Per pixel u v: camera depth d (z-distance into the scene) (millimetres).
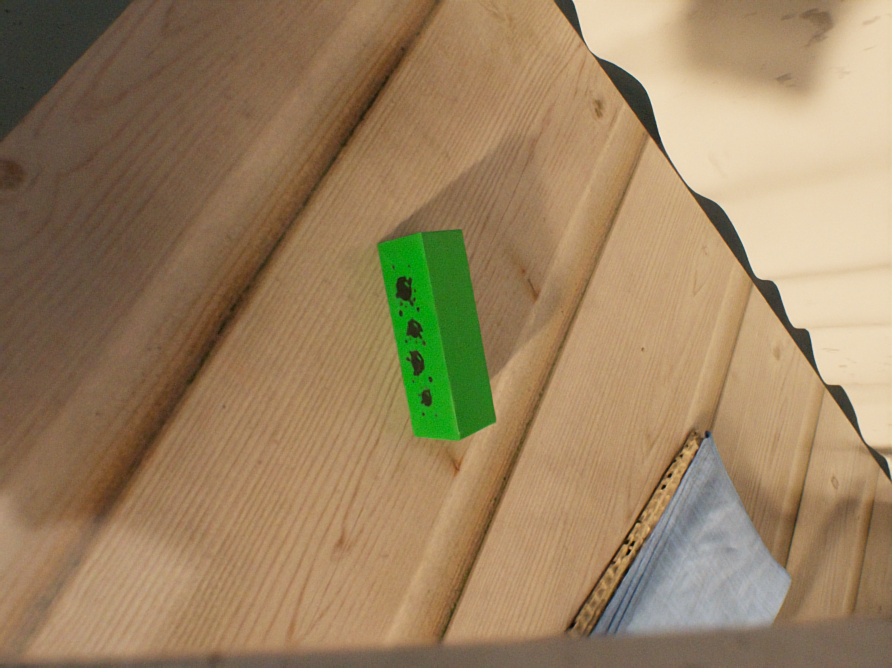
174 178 240
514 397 346
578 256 385
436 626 306
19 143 209
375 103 298
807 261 488
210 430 244
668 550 405
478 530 325
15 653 201
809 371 584
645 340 424
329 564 272
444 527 312
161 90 238
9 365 204
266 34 265
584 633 365
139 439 228
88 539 216
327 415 275
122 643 221
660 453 429
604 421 393
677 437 442
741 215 494
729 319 495
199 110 247
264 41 265
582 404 381
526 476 349
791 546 546
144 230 232
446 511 313
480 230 336
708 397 470
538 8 373
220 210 250
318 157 278
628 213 418
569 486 370
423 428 296
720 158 433
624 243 414
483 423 289
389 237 300
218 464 245
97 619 216
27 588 204
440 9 326
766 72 383
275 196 265
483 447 330
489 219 340
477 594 323
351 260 286
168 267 237
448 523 314
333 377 278
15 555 203
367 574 284
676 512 412
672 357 443
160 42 238
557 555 361
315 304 274
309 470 269
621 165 416
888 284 489
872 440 657
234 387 250
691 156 443
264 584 254
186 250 241
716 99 410
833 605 597
